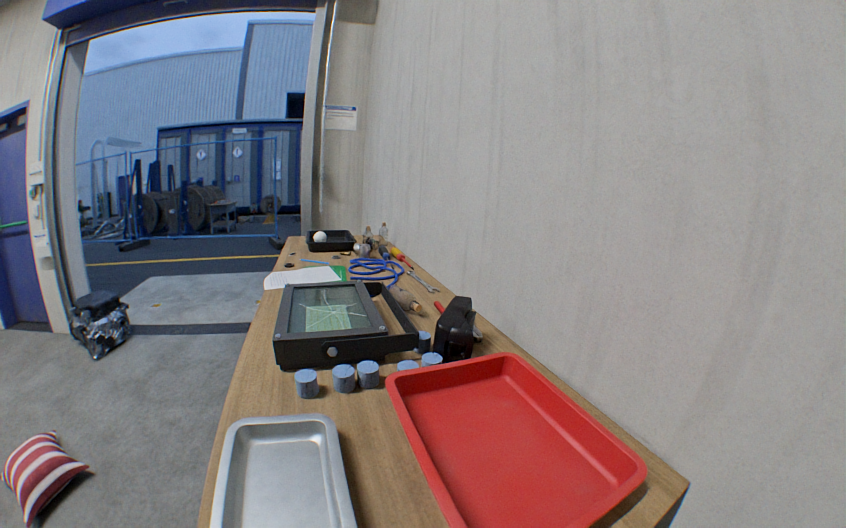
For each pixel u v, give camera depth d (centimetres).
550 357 43.8
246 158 870.6
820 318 9.4
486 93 56.6
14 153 84.3
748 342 16.2
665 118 23.3
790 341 12.0
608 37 27.3
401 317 52.1
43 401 70.1
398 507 20.8
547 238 44.2
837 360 7.1
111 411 93.8
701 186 20.8
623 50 25.9
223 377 150.4
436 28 77.2
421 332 48.5
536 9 38.1
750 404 14.9
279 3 140.5
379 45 156.9
